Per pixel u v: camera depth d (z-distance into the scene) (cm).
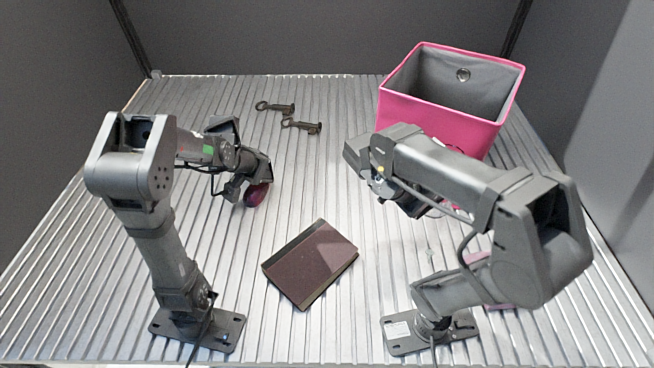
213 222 84.9
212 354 65.0
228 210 87.5
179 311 61.9
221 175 97.6
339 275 74.2
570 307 69.0
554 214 36.0
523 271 32.7
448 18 116.4
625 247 74.3
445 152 42.8
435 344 63.6
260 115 115.4
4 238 76.2
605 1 79.9
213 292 63.6
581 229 33.8
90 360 63.7
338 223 85.6
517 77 83.4
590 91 84.6
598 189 81.9
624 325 66.5
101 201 91.0
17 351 64.7
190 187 93.1
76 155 97.4
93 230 83.9
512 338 65.1
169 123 45.6
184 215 87.1
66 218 86.7
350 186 92.6
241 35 122.0
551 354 63.1
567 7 93.0
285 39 122.8
